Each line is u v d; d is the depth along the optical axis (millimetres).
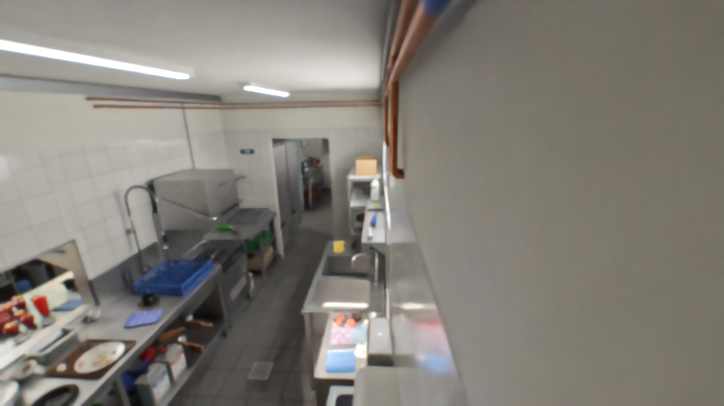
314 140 9088
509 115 164
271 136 4542
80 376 1871
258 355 3115
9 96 1913
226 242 3843
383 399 957
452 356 281
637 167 83
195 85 2805
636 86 83
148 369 2412
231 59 1512
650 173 79
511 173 161
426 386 432
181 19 862
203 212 3071
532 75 139
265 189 4803
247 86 2590
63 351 2066
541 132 132
